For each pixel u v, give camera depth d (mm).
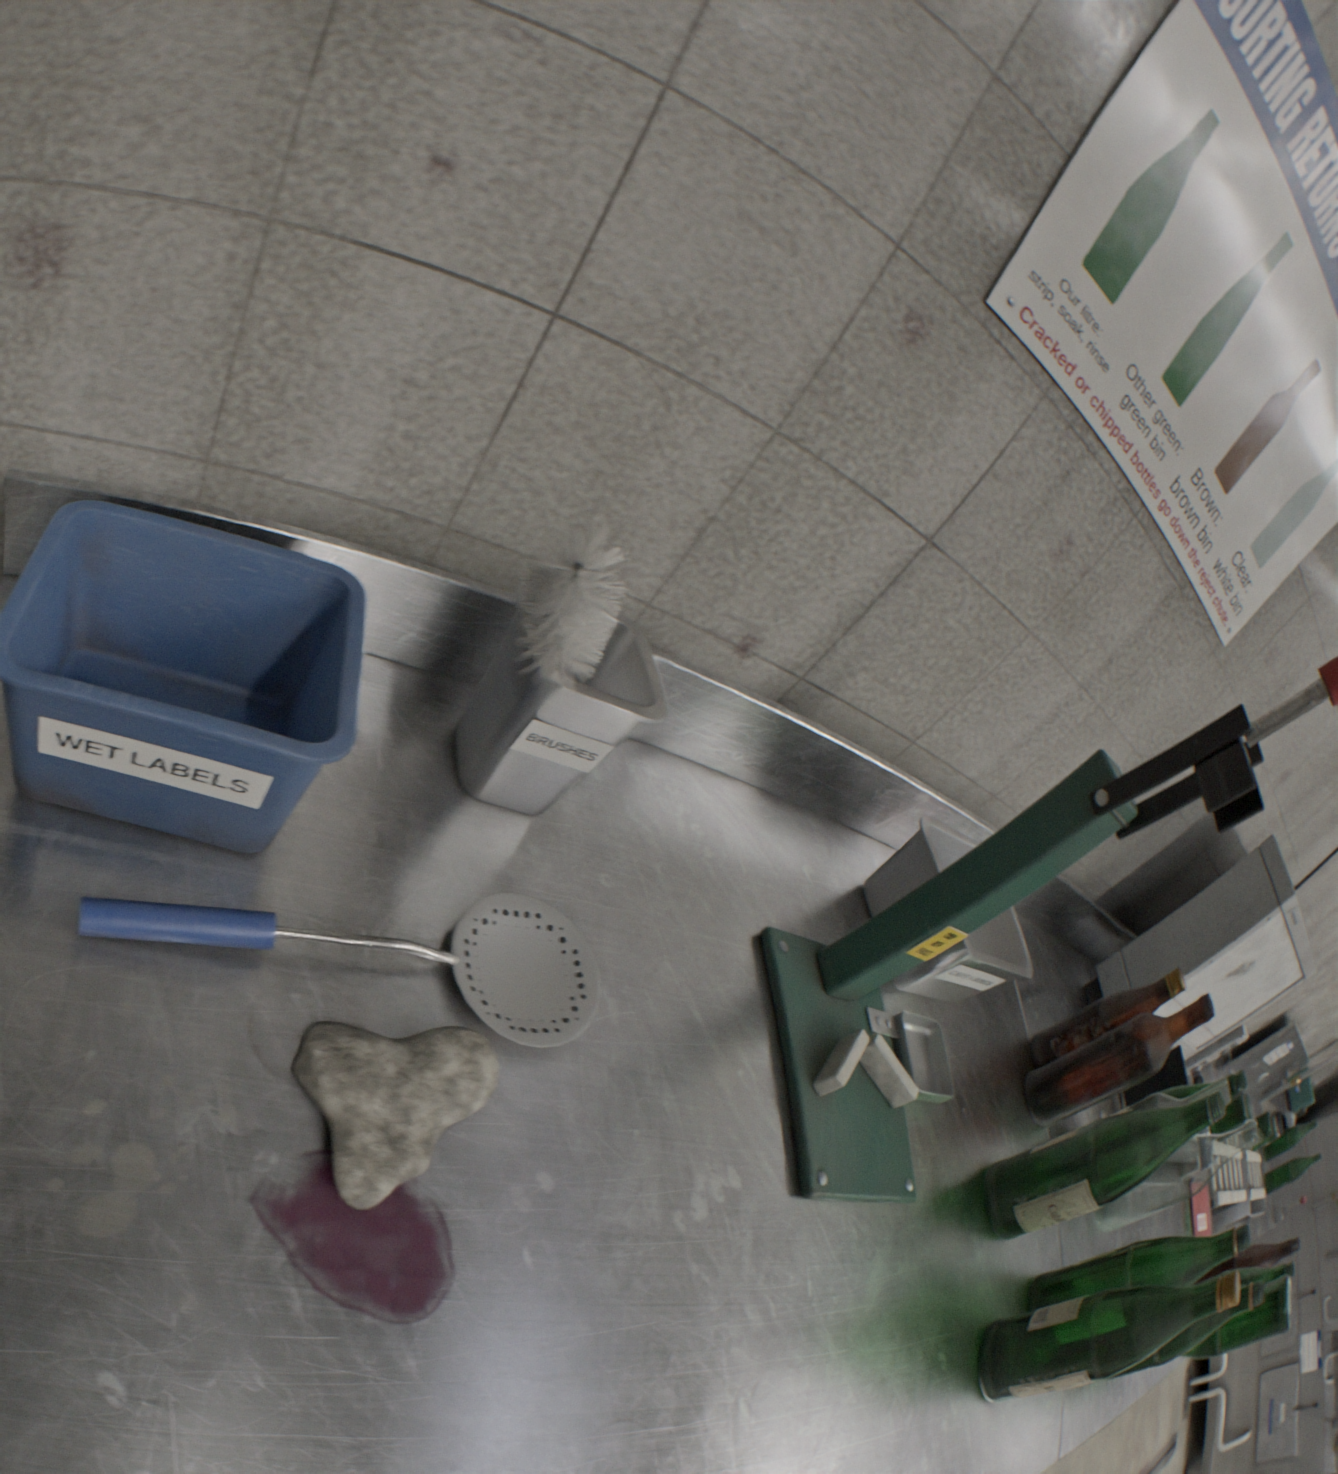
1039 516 378
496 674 567
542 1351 446
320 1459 400
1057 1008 745
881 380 360
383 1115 479
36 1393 391
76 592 555
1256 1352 1104
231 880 546
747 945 625
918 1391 471
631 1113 530
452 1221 473
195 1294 429
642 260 357
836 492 460
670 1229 497
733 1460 429
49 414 538
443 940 559
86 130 338
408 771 622
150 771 486
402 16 243
